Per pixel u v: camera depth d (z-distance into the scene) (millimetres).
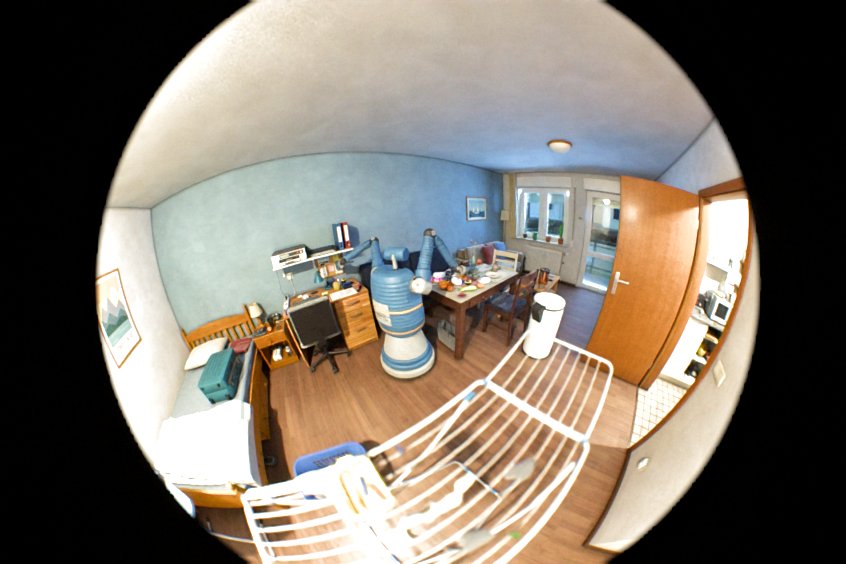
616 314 1198
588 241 2947
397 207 2642
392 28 271
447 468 890
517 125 1328
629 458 387
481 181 3600
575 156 1793
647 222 780
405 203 2703
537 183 3389
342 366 1898
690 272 480
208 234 1105
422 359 1767
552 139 1469
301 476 573
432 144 2079
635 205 833
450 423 625
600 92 408
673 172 568
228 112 349
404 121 1354
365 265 2484
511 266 3598
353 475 335
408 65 574
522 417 1195
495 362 1862
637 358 994
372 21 206
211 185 955
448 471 866
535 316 1686
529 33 215
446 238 3409
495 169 3557
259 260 1648
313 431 1095
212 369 784
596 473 480
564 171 2778
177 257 813
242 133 646
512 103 940
